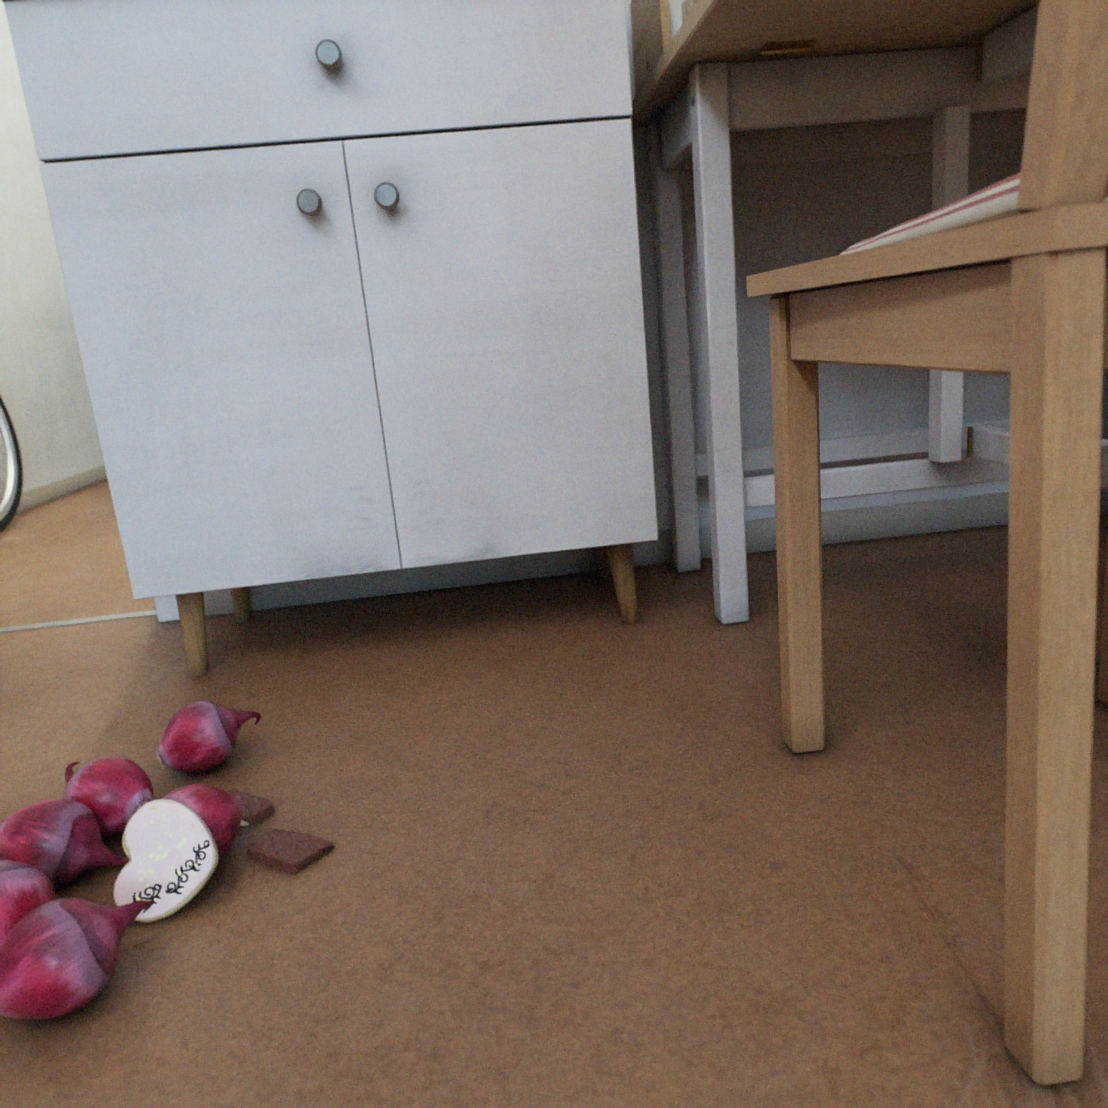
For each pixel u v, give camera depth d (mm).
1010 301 422
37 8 941
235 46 968
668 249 1324
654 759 843
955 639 1066
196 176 995
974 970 544
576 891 656
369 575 1471
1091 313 384
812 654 800
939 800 730
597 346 1085
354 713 1014
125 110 972
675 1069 493
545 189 1035
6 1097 517
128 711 1084
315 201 990
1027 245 393
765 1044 504
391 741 934
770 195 1398
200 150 1001
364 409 1075
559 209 1042
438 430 1090
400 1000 564
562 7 991
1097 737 807
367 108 996
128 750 973
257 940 635
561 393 1094
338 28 974
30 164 3143
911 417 1508
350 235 1026
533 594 1409
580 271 1062
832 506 1532
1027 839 442
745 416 1479
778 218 1407
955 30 989
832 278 592
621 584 1210
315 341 1050
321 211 1017
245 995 582
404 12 977
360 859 724
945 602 1197
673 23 1098
